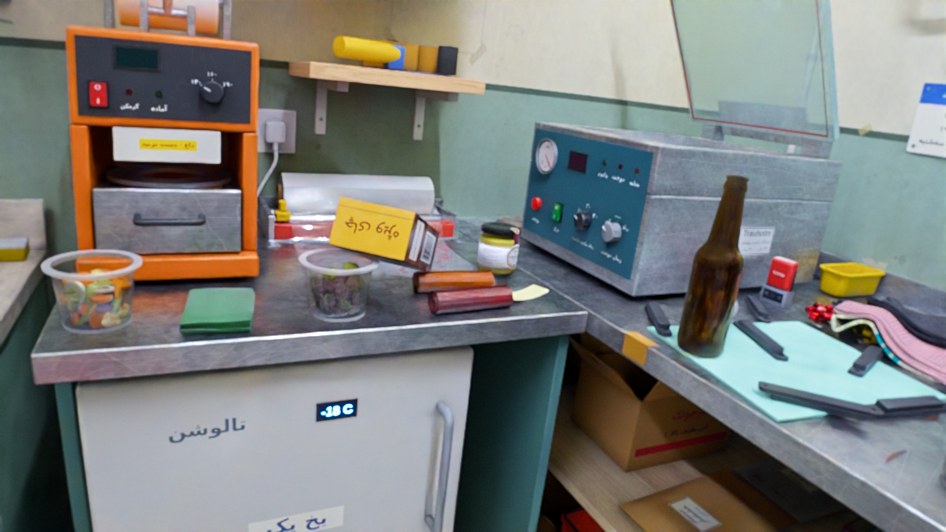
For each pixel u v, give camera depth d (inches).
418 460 34.07
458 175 53.80
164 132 30.02
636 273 36.47
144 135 29.65
